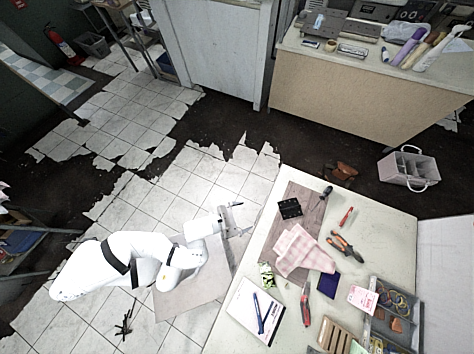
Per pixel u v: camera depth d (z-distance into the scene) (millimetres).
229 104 2416
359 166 1922
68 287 409
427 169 1694
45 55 2707
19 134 2180
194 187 1863
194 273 886
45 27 2495
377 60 1346
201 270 898
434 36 1080
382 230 784
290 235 779
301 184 896
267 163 1971
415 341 593
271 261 738
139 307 1401
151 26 2644
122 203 1804
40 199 1850
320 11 1625
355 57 1364
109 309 1400
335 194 867
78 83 2716
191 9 1597
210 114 2346
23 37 2446
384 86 1408
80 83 2714
